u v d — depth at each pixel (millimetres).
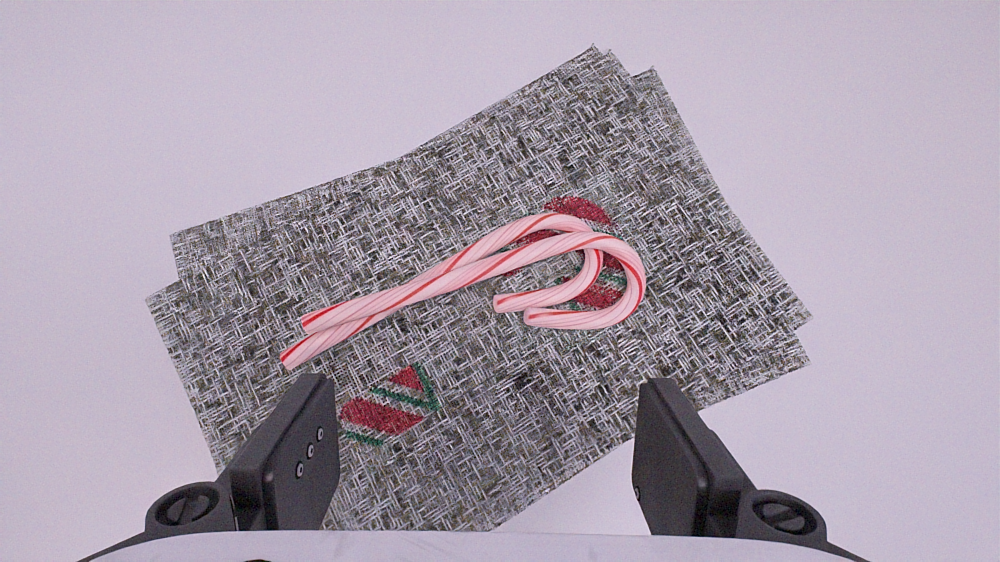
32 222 239
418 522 200
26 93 258
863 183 243
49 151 249
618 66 257
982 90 257
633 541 60
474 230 233
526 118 253
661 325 224
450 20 269
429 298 225
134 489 207
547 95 253
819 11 271
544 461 206
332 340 213
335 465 131
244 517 91
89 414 215
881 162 246
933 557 200
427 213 236
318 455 118
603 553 58
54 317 226
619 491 206
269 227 237
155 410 215
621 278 227
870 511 204
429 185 240
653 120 249
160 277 231
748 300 224
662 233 233
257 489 92
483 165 242
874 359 221
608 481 207
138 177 245
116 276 231
